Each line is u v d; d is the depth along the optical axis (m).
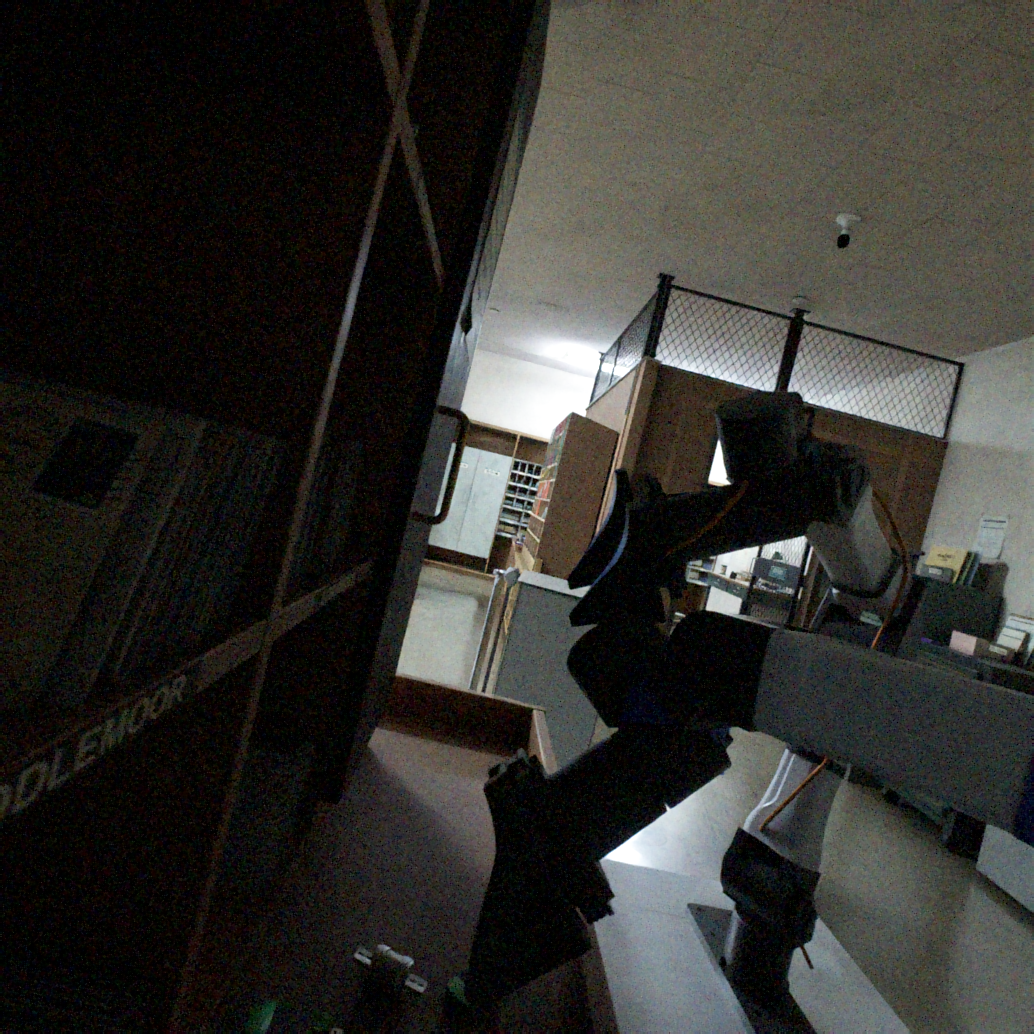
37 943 0.319
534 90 0.836
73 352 0.314
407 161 0.370
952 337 4.216
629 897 0.721
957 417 4.398
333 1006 0.480
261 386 0.317
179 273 0.314
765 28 2.135
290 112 0.314
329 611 0.620
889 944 2.081
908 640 0.620
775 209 3.218
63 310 0.313
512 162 0.760
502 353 8.230
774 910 0.574
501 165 0.667
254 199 0.315
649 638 0.417
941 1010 1.820
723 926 0.694
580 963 0.506
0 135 0.310
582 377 8.373
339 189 0.316
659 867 2.197
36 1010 0.287
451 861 0.700
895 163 2.644
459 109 0.614
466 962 0.557
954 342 4.288
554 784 0.373
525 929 0.337
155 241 0.314
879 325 4.321
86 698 0.190
